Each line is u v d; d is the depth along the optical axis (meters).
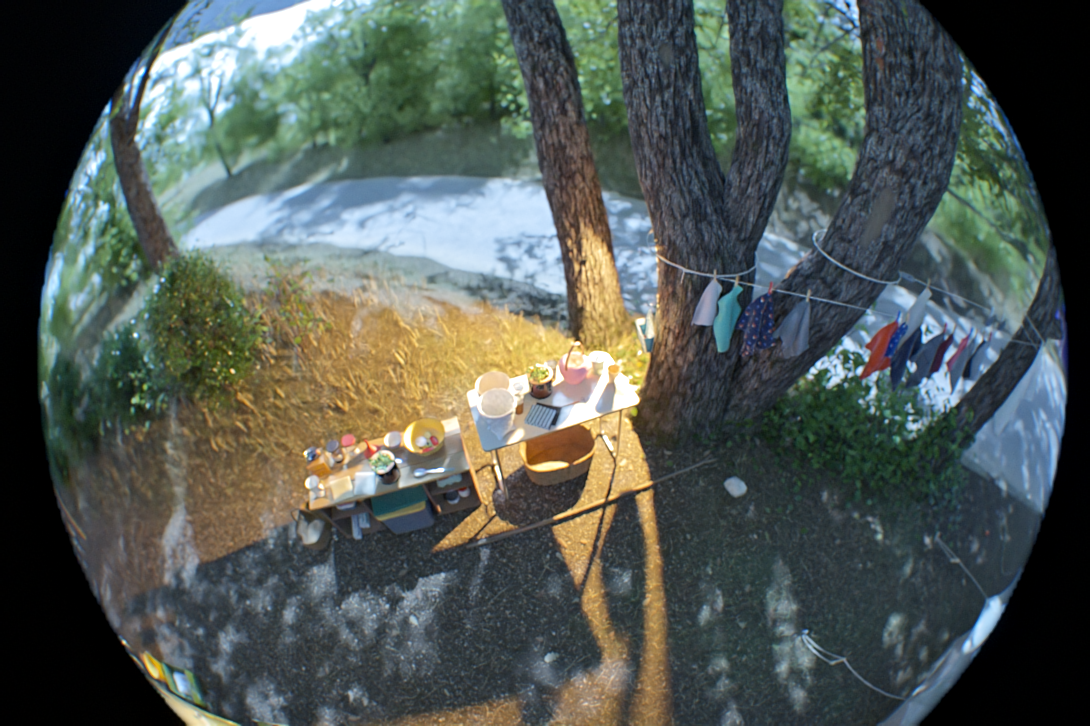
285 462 2.687
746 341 1.990
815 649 1.594
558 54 2.227
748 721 1.355
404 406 2.993
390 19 6.374
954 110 0.749
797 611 1.814
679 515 2.429
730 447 2.780
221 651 1.501
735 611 1.907
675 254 2.044
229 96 8.644
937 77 0.695
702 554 2.213
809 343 2.046
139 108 1.733
